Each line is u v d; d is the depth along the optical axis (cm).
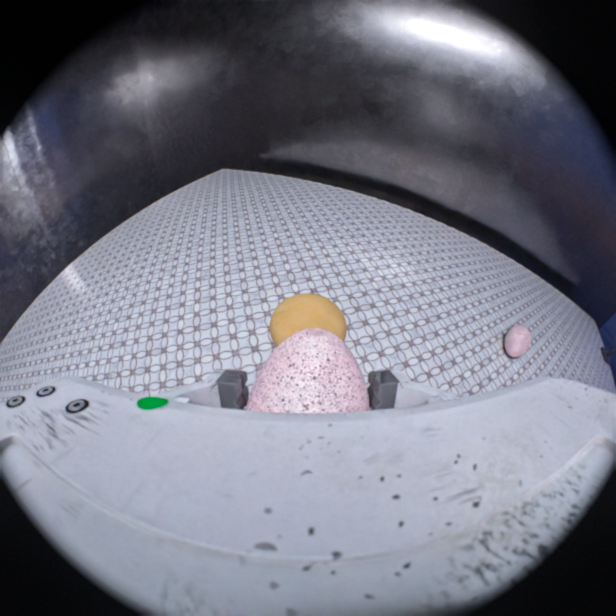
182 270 43.7
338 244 51.0
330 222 57.6
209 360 31.4
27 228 58.4
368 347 34.1
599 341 34.1
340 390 8.0
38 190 55.9
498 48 17.6
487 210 60.6
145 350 31.3
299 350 8.8
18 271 60.1
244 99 71.7
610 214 23.3
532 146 34.6
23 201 48.8
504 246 64.5
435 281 45.0
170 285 40.8
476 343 34.8
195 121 89.0
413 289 42.9
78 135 62.2
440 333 36.1
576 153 23.5
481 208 61.6
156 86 74.7
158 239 51.8
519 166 42.5
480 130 43.2
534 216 49.2
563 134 23.3
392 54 38.0
